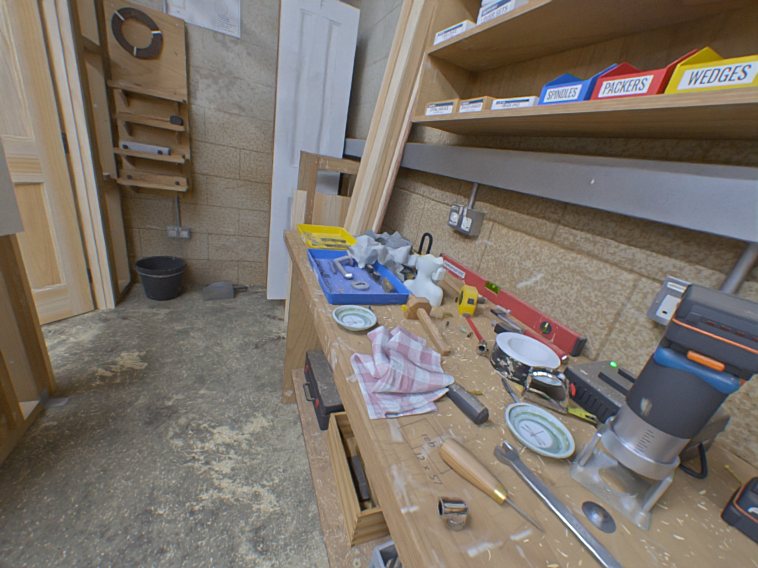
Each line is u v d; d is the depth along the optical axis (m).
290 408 1.558
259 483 1.195
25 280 1.197
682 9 0.541
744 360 0.280
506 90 0.959
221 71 2.065
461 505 0.316
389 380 0.474
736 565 0.343
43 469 1.102
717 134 0.506
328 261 0.982
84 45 1.611
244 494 1.149
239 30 2.009
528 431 0.461
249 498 1.139
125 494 1.077
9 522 0.951
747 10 0.502
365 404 0.462
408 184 1.533
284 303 2.464
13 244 1.131
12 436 1.143
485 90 1.042
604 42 0.700
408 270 1.032
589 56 0.730
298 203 1.876
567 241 0.782
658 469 0.352
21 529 0.941
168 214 2.293
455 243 1.190
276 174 2.071
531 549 0.319
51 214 1.655
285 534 1.056
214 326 2.075
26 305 1.205
